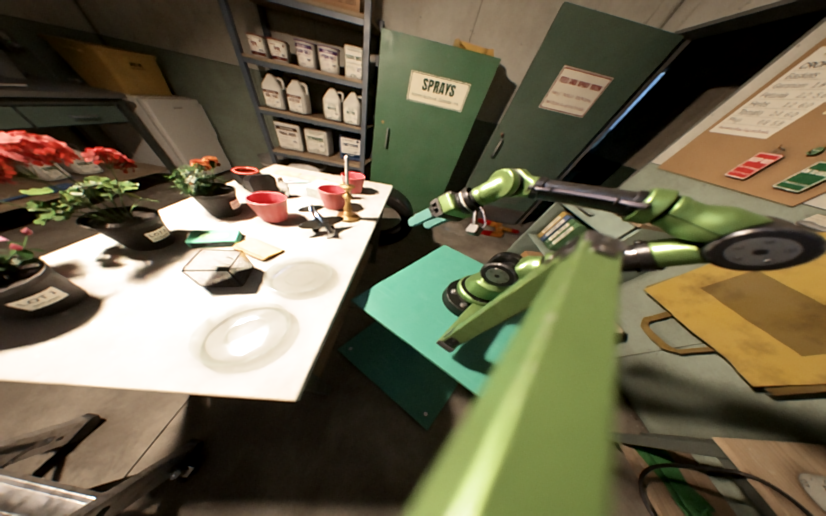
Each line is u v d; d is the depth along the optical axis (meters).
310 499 0.686
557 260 0.186
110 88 1.589
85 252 0.454
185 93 1.988
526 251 1.870
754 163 0.905
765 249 0.225
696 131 1.151
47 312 0.339
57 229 1.374
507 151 2.045
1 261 0.294
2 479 0.473
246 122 2.168
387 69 1.479
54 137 1.608
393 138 1.859
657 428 1.015
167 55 1.769
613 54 1.458
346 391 0.945
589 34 1.391
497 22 1.512
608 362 0.075
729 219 0.232
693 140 1.145
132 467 0.674
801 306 0.698
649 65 1.489
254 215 0.679
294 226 0.671
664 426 0.994
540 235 1.730
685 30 1.330
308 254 0.578
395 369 1.048
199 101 2.036
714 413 0.866
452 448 0.063
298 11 1.422
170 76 1.887
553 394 0.063
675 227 0.264
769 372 0.725
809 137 0.805
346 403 0.910
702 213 0.245
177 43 1.704
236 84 1.907
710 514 0.723
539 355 0.073
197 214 0.630
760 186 0.889
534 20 1.494
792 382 0.678
